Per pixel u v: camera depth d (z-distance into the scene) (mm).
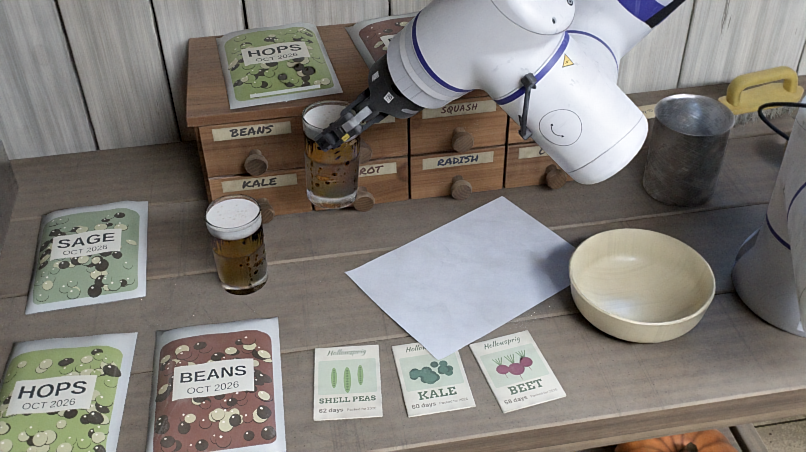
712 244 1284
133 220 1321
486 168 1362
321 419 1048
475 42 849
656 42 1571
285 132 1260
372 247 1293
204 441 1017
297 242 1305
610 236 1203
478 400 1069
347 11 1435
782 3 1564
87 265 1240
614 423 1057
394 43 940
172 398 1046
